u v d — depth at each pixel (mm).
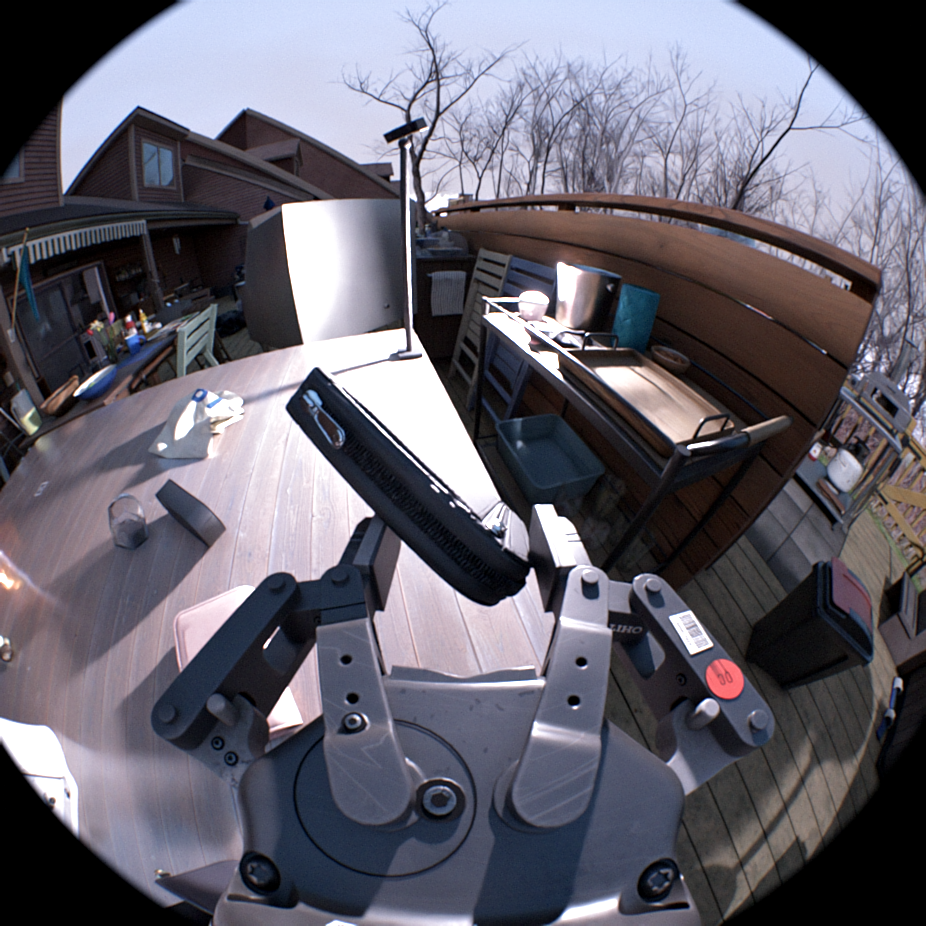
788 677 546
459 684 53
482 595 98
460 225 1940
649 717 658
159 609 246
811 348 320
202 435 469
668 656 54
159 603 252
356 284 1313
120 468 425
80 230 991
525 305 800
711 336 567
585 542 901
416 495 101
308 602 75
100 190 1699
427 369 700
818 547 1026
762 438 306
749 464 497
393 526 101
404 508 99
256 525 364
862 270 142
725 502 613
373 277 1375
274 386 651
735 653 750
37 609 148
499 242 1481
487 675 55
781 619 630
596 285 687
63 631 156
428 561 98
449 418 553
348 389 126
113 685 149
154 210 2294
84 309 2904
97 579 242
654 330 746
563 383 564
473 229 1750
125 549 294
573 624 59
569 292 741
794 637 518
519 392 1383
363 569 87
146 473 420
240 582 299
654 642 72
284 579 76
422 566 338
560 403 1334
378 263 1354
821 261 237
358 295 1356
